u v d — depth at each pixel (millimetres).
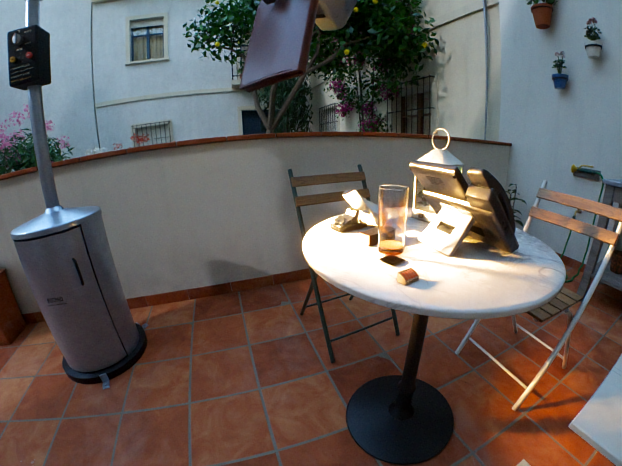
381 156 1934
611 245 710
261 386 1096
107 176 1334
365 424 887
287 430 893
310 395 1053
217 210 1651
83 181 1283
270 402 1016
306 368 1201
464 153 2210
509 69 2165
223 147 1542
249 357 1267
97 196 1343
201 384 1086
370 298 438
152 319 1526
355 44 3261
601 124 1511
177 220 1577
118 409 895
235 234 1742
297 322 1538
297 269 1987
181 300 1735
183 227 1604
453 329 1402
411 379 826
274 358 1263
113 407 899
